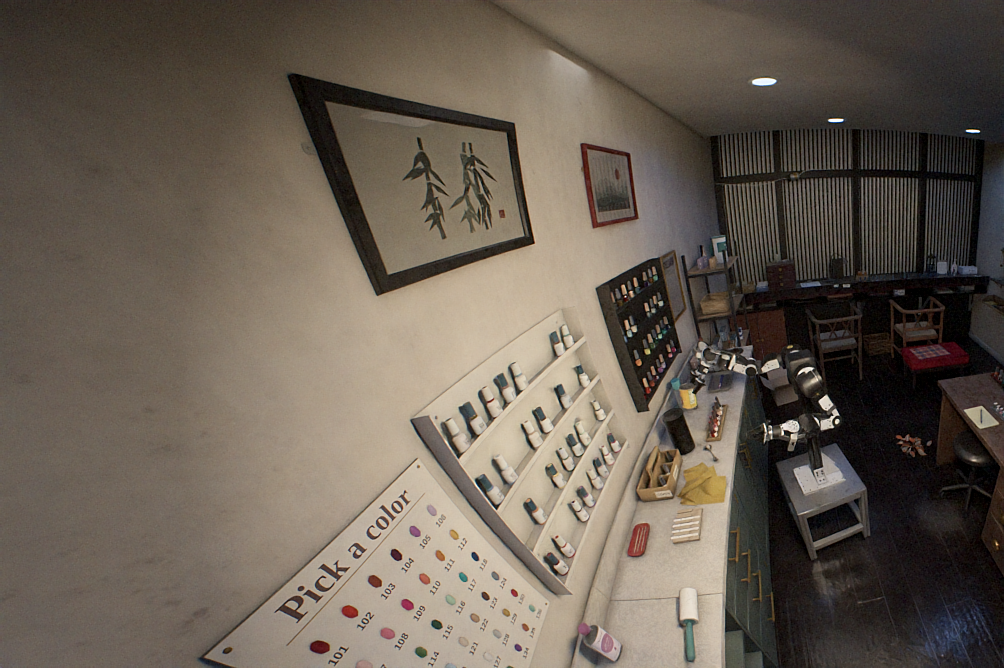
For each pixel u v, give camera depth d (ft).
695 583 2.916
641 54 2.736
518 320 2.034
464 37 0.864
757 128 8.443
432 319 1.132
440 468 1.112
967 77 4.861
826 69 4.517
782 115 7.322
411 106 0.688
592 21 1.736
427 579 0.816
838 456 6.788
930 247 13.997
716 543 3.382
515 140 1.642
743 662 2.944
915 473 8.523
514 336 1.981
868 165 11.667
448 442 1.201
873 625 5.159
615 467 3.208
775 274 11.383
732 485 4.283
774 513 7.235
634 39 2.343
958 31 3.179
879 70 4.677
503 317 1.842
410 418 0.943
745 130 8.480
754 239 11.749
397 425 0.852
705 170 8.951
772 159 10.596
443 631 0.796
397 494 0.778
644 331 4.814
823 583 5.835
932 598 5.632
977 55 3.881
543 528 1.848
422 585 0.778
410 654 0.576
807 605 5.415
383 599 0.555
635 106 3.962
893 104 6.868
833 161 11.269
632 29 2.137
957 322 15.836
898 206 12.794
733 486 4.548
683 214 7.018
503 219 1.723
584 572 2.375
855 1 2.506
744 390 6.321
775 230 11.840
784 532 6.807
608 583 2.605
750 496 5.521
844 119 8.217
